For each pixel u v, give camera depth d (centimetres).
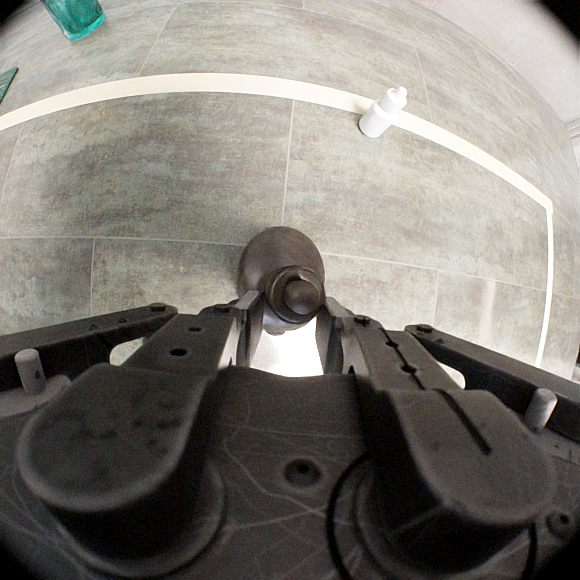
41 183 14.8
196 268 17.8
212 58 16.4
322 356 8.5
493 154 21.8
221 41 16.3
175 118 16.6
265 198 18.2
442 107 20.2
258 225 18.3
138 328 5.1
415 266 20.5
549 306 25.7
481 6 20.2
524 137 23.2
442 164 20.5
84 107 14.8
